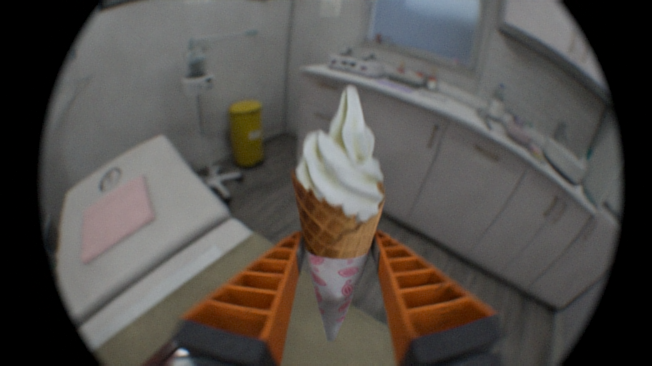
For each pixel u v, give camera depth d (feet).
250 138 5.428
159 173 1.821
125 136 3.188
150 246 1.166
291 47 5.972
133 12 1.751
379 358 0.866
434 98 3.536
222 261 1.237
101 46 1.558
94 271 0.764
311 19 5.047
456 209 3.648
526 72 2.544
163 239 1.249
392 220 4.997
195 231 1.418
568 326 1.572
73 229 0.893
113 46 1.836
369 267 3.933
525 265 2.907
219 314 0.242
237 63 4.969
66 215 0.942
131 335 0.594
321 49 5.422
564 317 1.900
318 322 1.028
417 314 0.230
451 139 3.181
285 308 0.289
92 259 0.825
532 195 2.489
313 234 0.409
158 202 1.516
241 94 5.651
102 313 0.574
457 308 0.230
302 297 1.142
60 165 1.593
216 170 5.166
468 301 0.227
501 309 3.002
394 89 3.477
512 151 2.480
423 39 3.931
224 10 3.641
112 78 2.237
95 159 2.562
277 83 6.544
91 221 1.052
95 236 0.969
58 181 1.595
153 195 1.566
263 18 4.688
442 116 3.107
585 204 1.586
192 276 1.095
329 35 5.042
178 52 3.401
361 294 3.464
